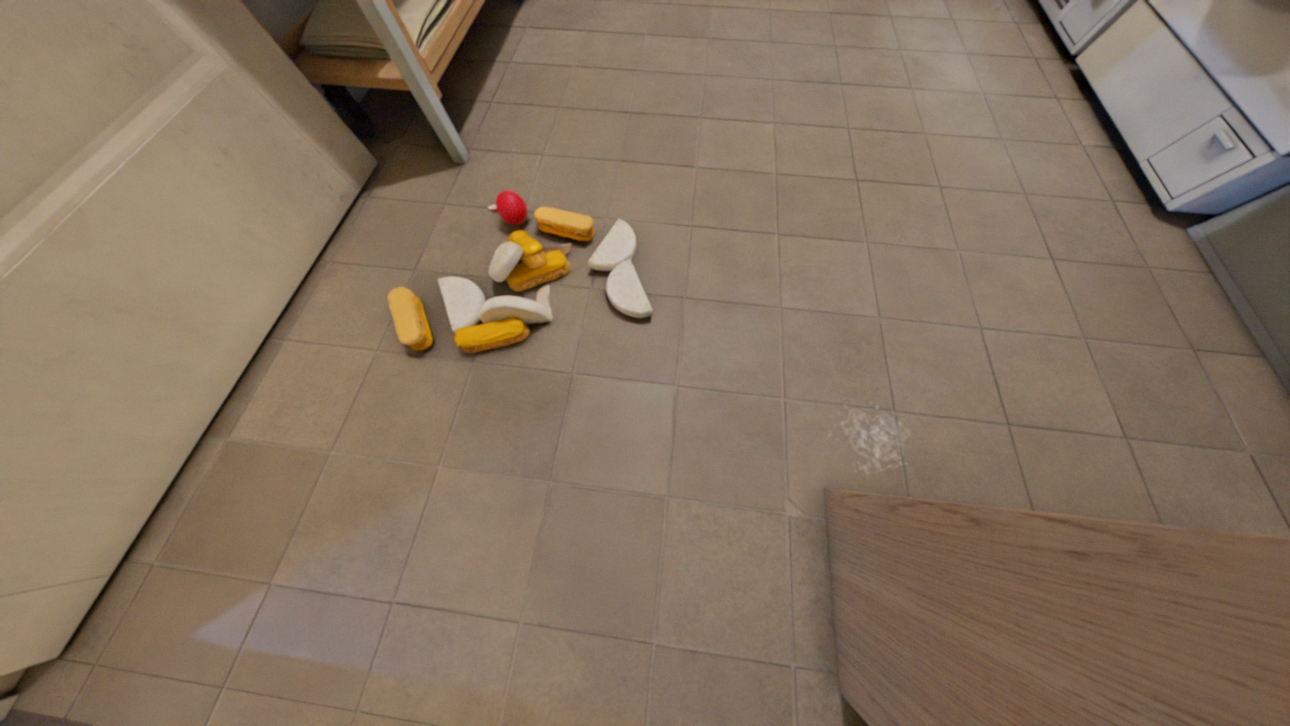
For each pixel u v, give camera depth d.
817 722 0.354
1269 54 0.505
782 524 0.425
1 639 0.337
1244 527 0.420
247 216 0.478
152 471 0.423
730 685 0.366
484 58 0.814
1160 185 0.603
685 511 0.432
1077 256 0.578
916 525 0.289
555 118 0.729
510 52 0.822
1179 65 0.598
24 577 0.344
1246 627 0.131
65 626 0.375
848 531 0.379
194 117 0.413
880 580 0.323
